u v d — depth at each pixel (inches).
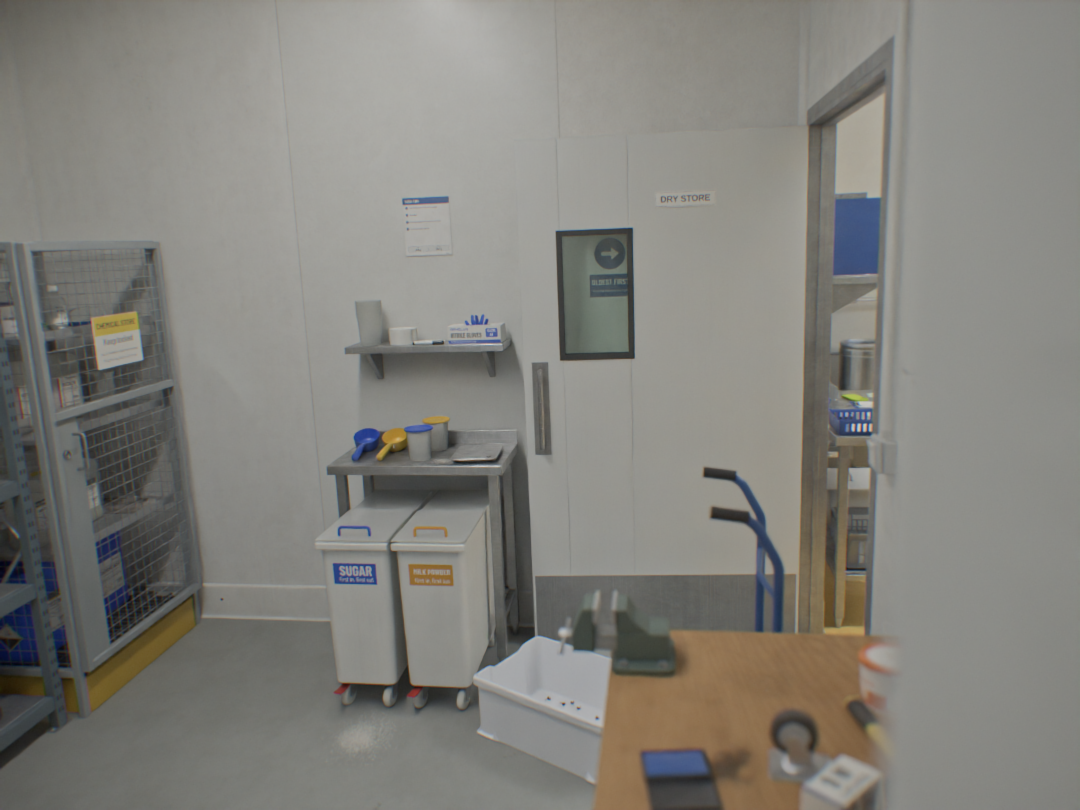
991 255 9.63
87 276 156.44
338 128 144.27
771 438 138.56
